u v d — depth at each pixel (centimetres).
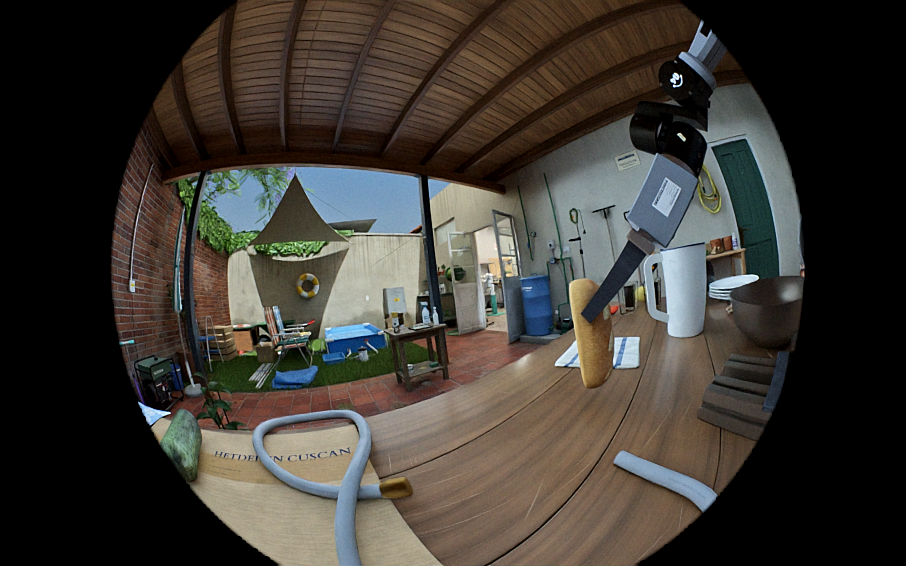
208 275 207.6
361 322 483.8
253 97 84.3
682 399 12.7
